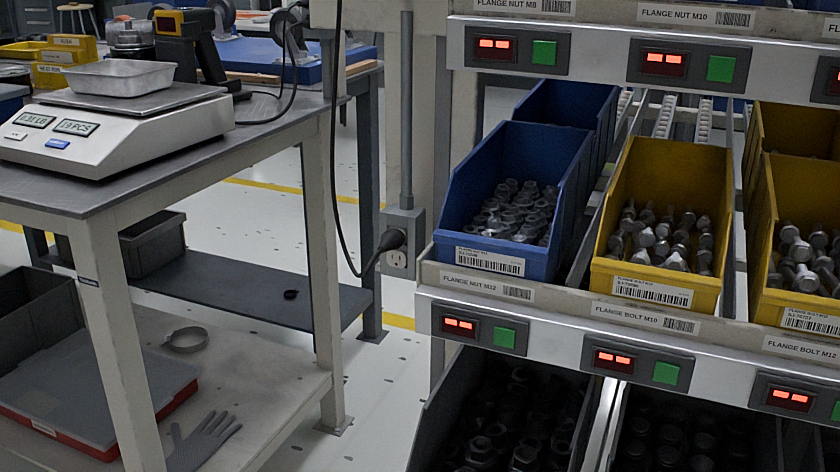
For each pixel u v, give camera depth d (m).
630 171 0.967
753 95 0.677
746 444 0.994
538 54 0.738
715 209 0.942
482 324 0.798
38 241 2.254
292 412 1.554
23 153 0.982
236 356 1.756
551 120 1.280
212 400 1.586
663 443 1.017
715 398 0.726
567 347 0.772
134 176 0.977
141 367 1.048
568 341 0.768
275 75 1.596
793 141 1.124
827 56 0.629
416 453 0.906
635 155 0.954
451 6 0.784
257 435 1.478
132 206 0.982
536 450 0.938
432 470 0.995
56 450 1.409
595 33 0.713
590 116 1.246
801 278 0.699
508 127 1.012
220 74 1.387
